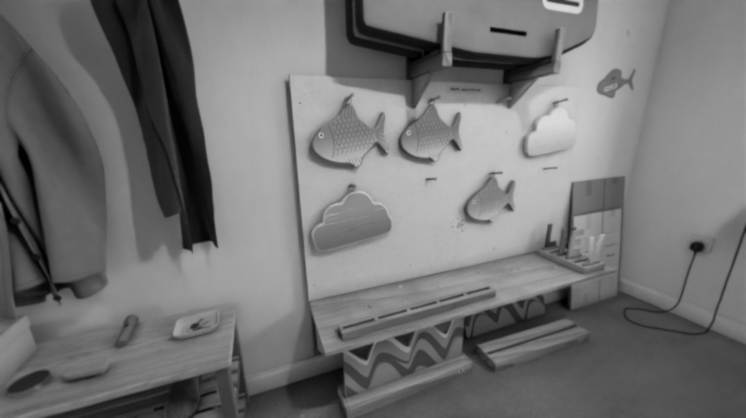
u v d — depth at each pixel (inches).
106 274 36.29
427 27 35.23
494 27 38.57
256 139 38.62
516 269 54.76
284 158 40.50
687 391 45.87
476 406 44.29
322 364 50.70
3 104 25.97
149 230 36.78
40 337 35.44
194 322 37.48
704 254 59.64
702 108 57.56
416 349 47.55
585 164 63.32
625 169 68.85
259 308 44.62
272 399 46.37
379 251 48.43
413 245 50.63
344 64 40.27
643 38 60.14
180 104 31.79
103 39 30.90
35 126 28.30
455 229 53.13
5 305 27.73
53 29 29.39
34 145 27.54
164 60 30.95
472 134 49.32
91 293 33.56
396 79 42.21
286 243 43.61
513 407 43.98
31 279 28.49
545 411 43.22
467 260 56.12
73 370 28.71
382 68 42.30
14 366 30.34
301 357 49.49
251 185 39.82
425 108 45.00
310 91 38.42
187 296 40.40
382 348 44.67
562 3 41.96
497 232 57.15
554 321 63.35
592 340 57.40
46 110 28.61
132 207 35.53
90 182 31.74
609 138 64.05
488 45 38.68
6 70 26.23
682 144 60.86
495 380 48.81
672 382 47.55
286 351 48.16
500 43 39.30
